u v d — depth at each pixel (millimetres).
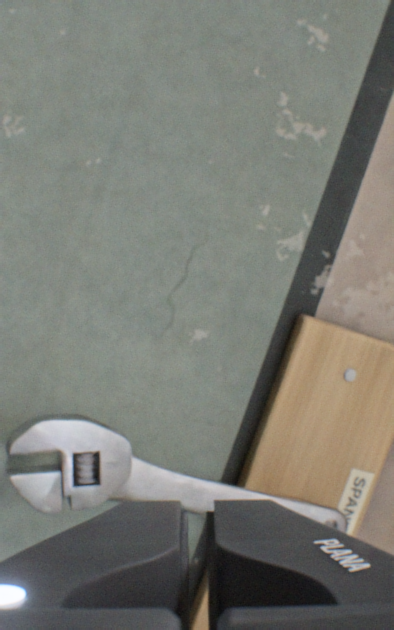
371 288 710
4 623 96
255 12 657
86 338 671
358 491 718
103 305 669
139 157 657
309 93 675
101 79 643
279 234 688
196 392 695
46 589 129
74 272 661
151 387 687
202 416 699
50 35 631
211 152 667
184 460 701
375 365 703
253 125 670
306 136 680
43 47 631
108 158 653
